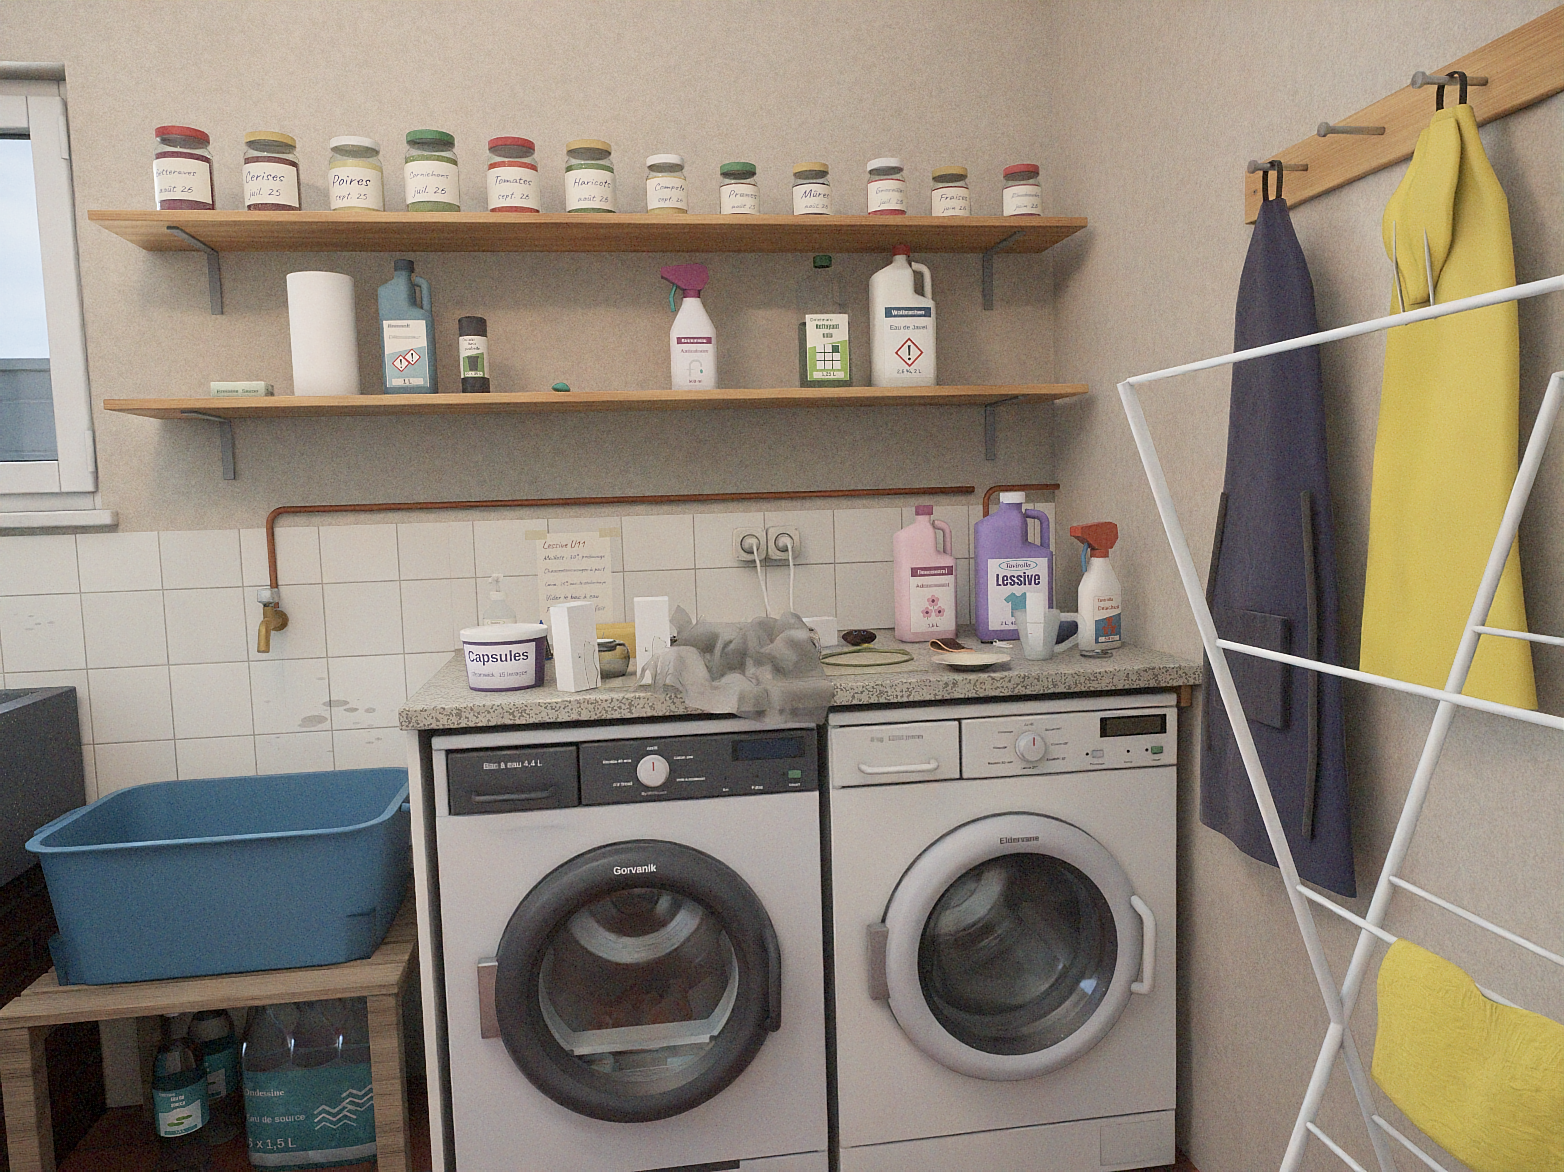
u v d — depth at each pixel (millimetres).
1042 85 2348
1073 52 2237
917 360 2163
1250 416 1536
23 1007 1713
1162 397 1937
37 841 1770
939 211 2174
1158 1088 1900
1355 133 1335
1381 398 1280
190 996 1734
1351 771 1475
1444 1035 821
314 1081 1989
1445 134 1158
